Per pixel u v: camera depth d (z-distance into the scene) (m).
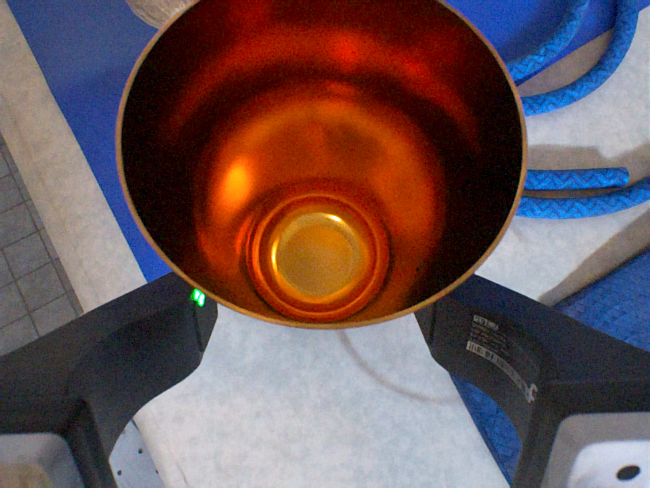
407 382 0.174
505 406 0.094
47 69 0.207
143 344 0.092
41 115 0.203
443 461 0.166
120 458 0.531
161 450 0.165
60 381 0.070
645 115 0.217
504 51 0.223
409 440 0.168
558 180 0.193
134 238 0.186
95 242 0.186
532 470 0.058
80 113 0.201
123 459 0.531
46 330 1.032
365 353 0.177
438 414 0.171
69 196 0.191
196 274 0.077
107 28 0.217
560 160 0.207
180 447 0.164
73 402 0.053
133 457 0.532
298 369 0.174
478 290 0.102
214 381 0.171
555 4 0.234
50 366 0.074
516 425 0.090
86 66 0.207
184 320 0.099
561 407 0.052
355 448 0.166
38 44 0.213
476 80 0.090
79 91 0.202
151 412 0.168
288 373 0.173
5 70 0.209
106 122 0.202
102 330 0.086
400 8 0.092
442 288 0.070
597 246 0.195
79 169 0.195
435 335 0.107
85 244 0.185
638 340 0.178
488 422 0.167
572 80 0.221
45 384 0.069
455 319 0.099
